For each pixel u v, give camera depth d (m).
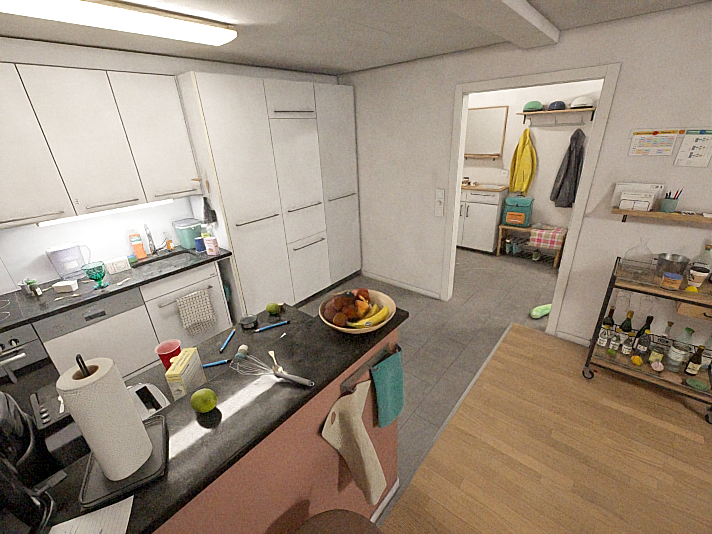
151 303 2.260
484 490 1.664
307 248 3.300
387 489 1.608
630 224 2.223
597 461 1.775
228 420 0.835
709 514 1.517
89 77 1.920
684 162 1.952
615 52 1.991
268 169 2.737
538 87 3.838
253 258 2.825
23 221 1.844
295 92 2.769
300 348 1.097
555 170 4.006
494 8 1.426
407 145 3.139
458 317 3.158
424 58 2.757
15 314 1.822
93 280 2.193
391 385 1.293
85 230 2.330
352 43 2.168
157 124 2.240
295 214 3.076
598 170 2.239
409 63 2.856
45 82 1.787
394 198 3.451
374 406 1.290
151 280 2.207
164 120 2.267
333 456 1.133
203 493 0.730
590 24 2.012
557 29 2.069
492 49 2.410
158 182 2.326
